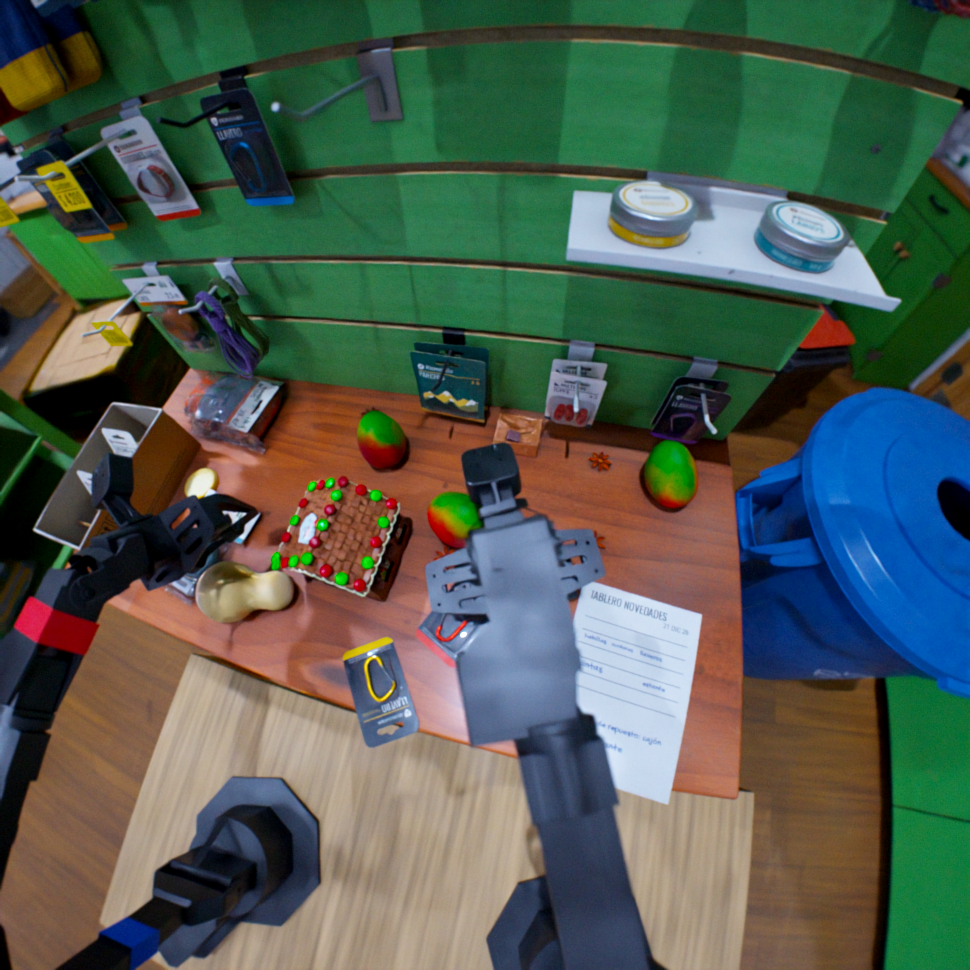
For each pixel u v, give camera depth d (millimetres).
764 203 276
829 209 262
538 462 563
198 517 353
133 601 518
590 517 513
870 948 601
